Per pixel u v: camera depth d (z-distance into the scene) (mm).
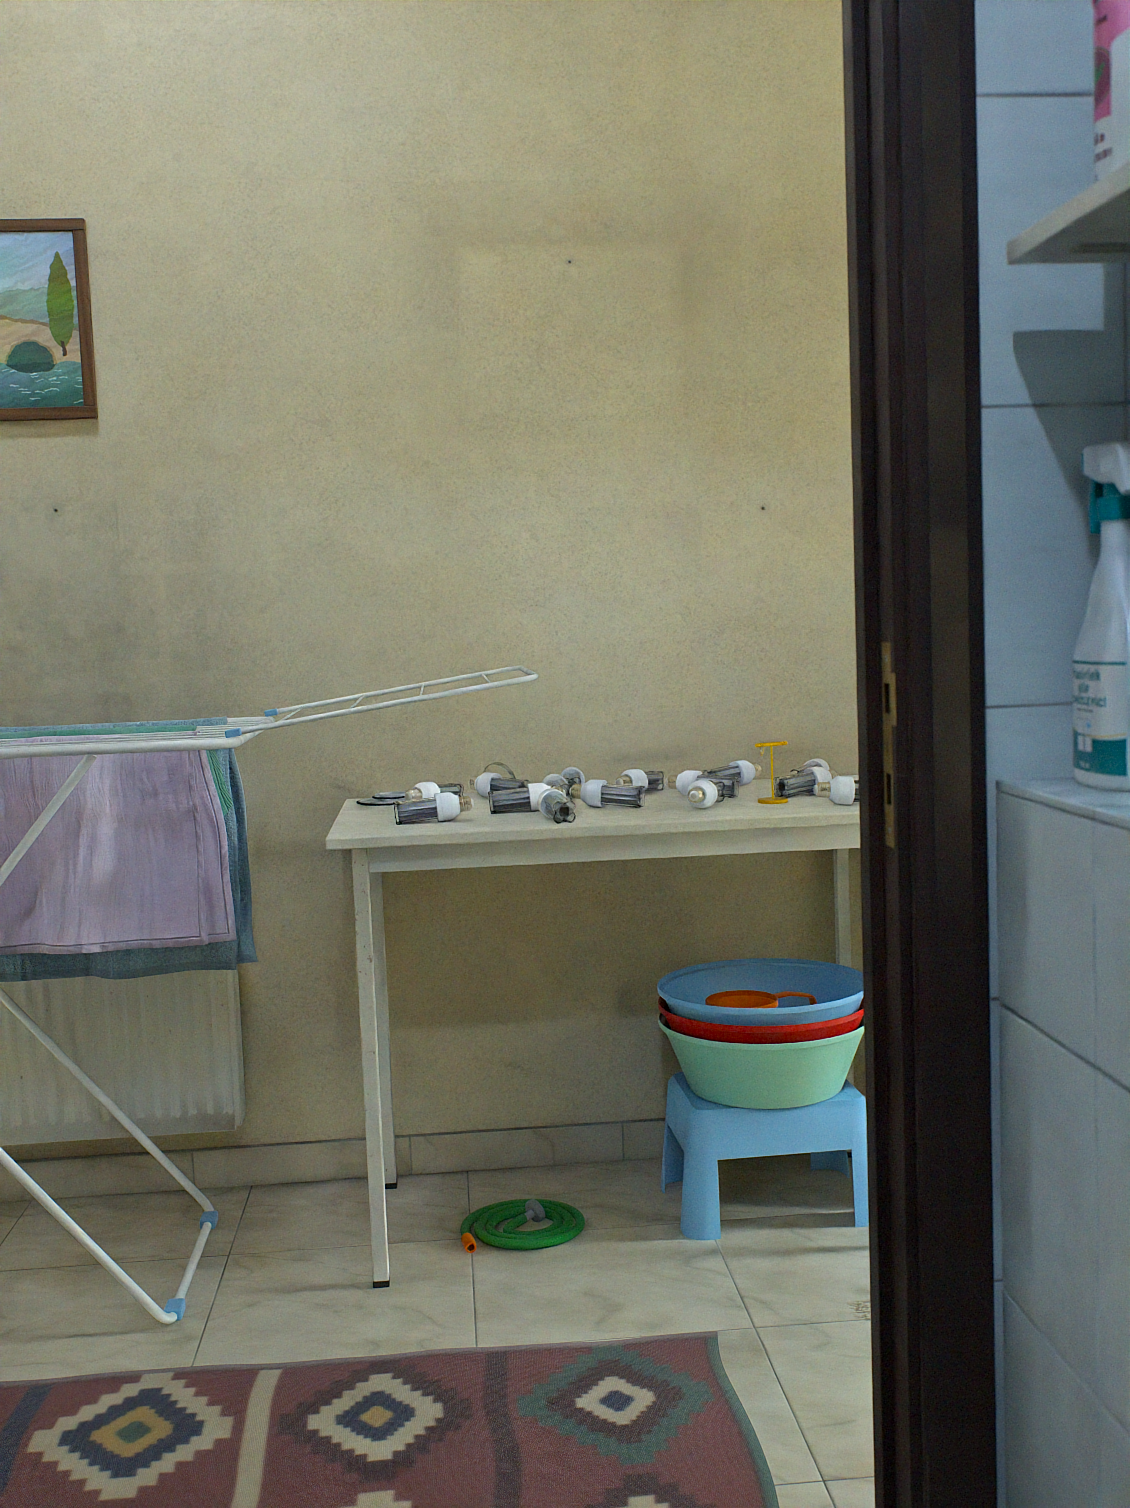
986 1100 1320
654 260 2945
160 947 2472
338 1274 2589
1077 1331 1172
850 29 1295
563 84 2903
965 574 1281
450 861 2485
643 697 3012
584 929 3041
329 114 2872
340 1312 2445
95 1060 2885
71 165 2840
